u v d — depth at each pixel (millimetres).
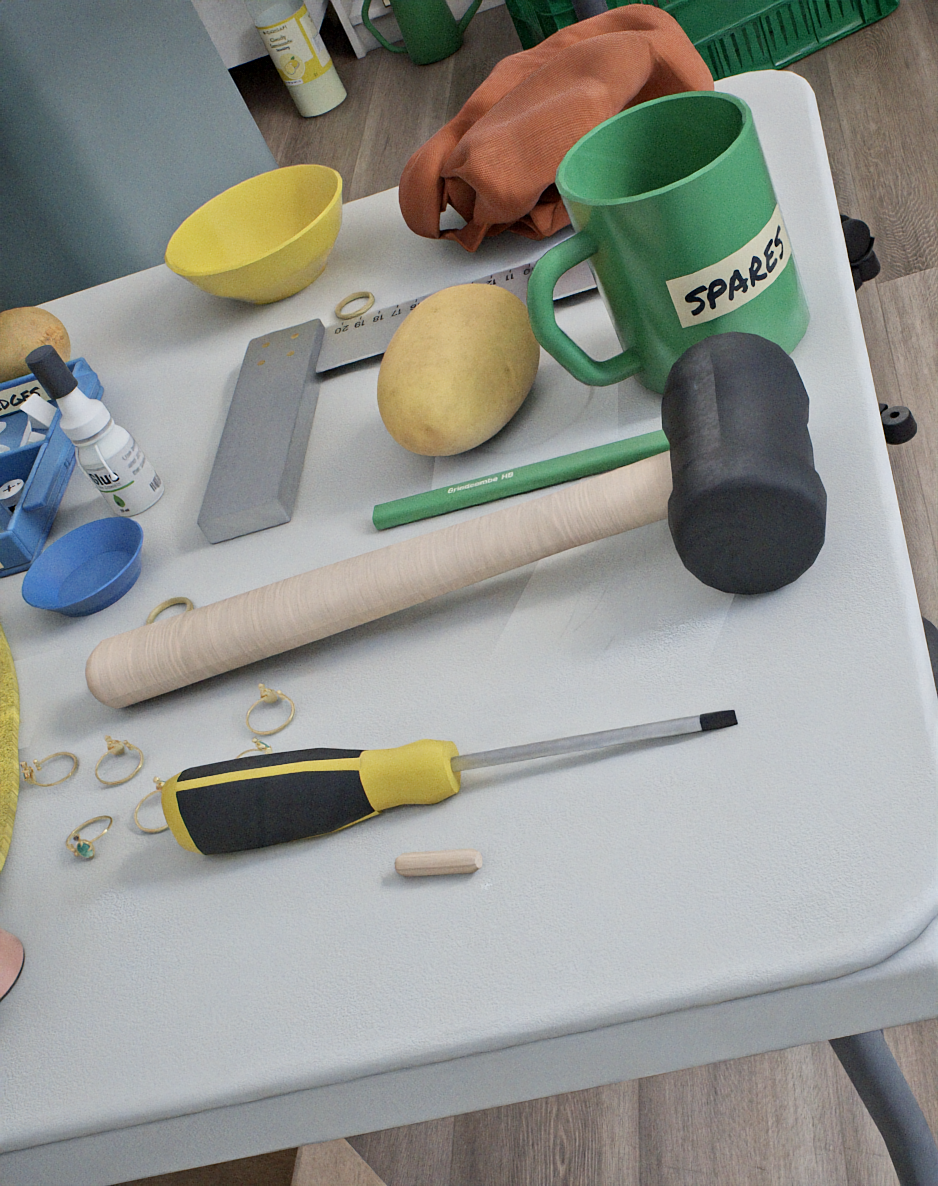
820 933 477
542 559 644
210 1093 512
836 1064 1318
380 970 522
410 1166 1382
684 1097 1342
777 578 577
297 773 557
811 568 589
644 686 574
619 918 505
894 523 593
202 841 570
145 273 957
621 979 488
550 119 782
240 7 3028
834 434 639
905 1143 842
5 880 613
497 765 570
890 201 2207
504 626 622
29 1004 563
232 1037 522
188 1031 530
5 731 670
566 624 611
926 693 530
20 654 718
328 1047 507
